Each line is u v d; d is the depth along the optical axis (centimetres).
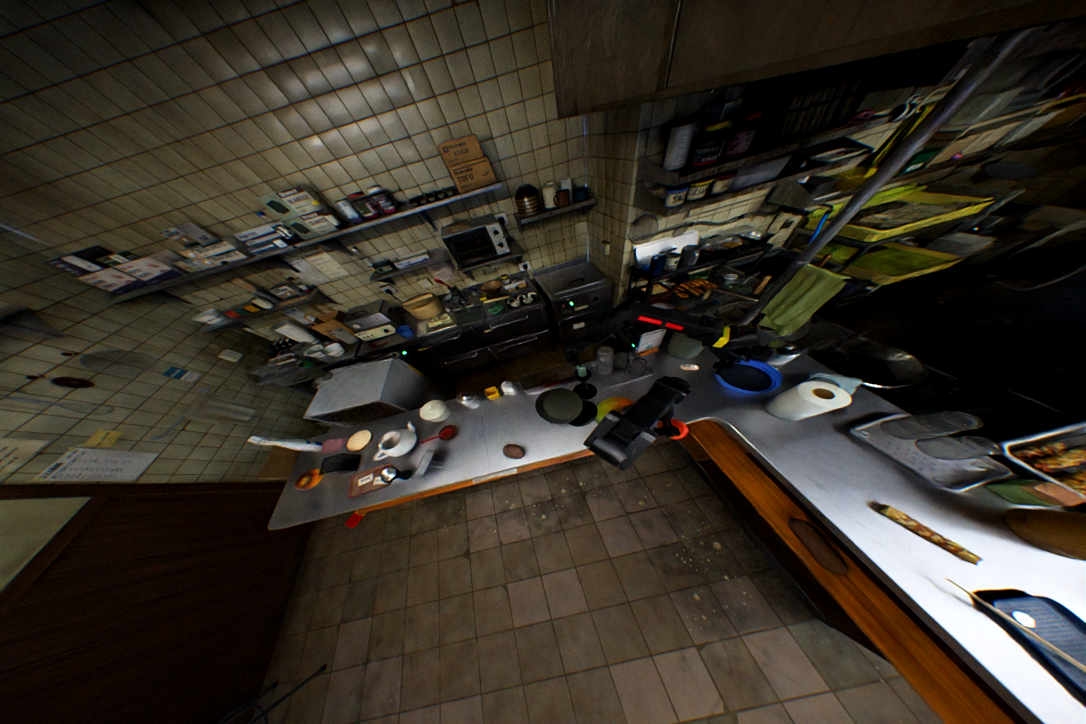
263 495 147.4
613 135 103.8
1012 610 40.3
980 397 64.6
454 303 176.2
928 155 107.2
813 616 94.9
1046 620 39.0
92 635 86.7
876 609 60.0
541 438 79.6
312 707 107.2
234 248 120.8
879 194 137.8
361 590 132.9
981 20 18.3
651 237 134.2
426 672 107.1
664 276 133.6
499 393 93.3
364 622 123.4
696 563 112.5
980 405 63.4
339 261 152.0
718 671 91.6
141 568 100.9
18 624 77.6
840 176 118.8
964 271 175.0
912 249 138.7
